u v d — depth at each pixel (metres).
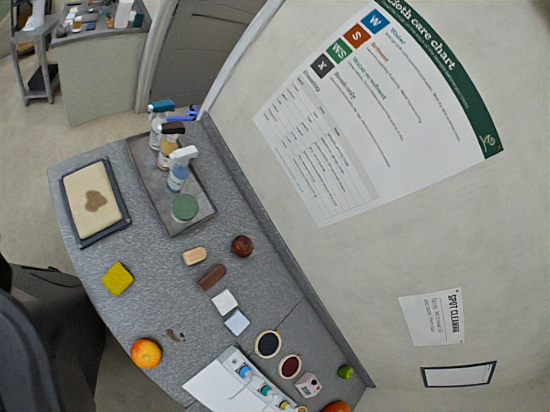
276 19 0.391
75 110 0.902
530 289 0.178
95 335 0.532
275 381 0.564
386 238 0.476
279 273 0.757
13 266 0.260
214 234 0.656
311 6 0.320
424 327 0.465
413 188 0.380
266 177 0.681
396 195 0.415
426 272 0.421
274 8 0.362
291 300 0.744
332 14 0.306
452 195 0.321
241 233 0.720
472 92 0.207
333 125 0.450
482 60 0.157
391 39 0.265
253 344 0.585
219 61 1.445
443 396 0.428
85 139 1.075
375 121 0.379
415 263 0.438
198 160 0.710
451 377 0.404
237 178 0.757
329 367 0.722
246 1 0.900
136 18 0.651
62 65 0.512
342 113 0.421
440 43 0.202
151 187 0.566
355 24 0.291
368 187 0.457
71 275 0.749
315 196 0.577
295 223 0.680
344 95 0.397
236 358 0.488
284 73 0.467
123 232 0.473
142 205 0.535
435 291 0.414
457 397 0.358
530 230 0.181
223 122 0.709
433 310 0.429
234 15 0.986
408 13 0.206
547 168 0.119
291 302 0.740
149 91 1.297
